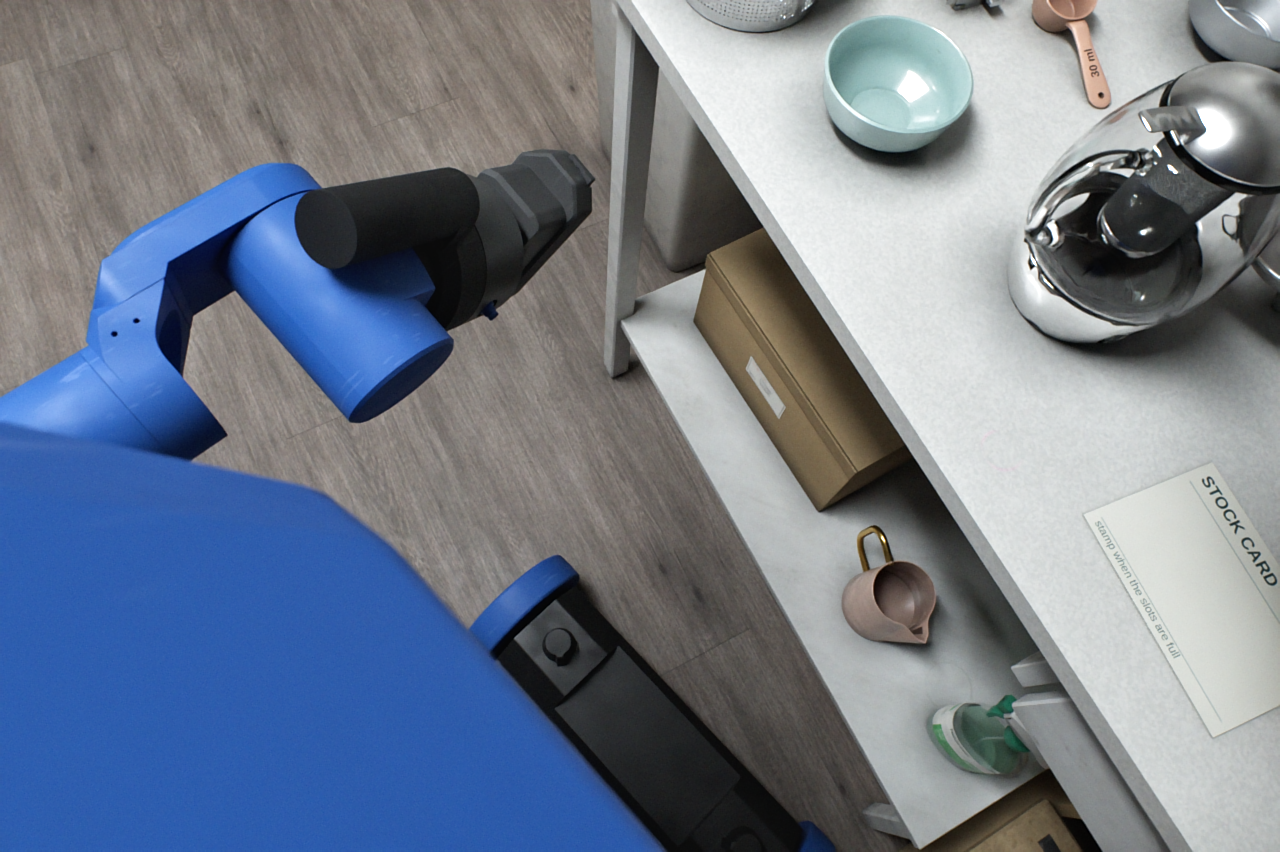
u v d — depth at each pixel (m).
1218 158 0.435
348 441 1.473
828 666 1.164
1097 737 0.526
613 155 0.993
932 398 0.575
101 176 1.630
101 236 1.584
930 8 0.705
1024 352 0.593
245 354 1.518
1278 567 0.547
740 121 0.649
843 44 0.633
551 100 1.767
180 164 1.651
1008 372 0.586
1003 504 0.551
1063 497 0.556
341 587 0.072
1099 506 0.555
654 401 1.538
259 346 1.525
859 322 0.593
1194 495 0.561
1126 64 0.697
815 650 1.170
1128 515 0.553
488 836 0.062
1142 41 0.707
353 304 0.390
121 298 0.359
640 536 1.446
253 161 1.665
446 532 1.427
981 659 1.181
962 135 0.659
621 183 1.010
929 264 0.614
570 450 1.493
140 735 0.051
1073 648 0.520
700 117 0.666
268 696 0.059
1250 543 0.552
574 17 1.852
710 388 1.302
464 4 1.845
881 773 1.118
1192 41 0.711
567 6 1.862
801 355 1.108
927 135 0.603
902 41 0.647
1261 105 0.429
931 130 0.597
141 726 0.052
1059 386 0.585
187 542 0.065
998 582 0.555
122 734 0.050
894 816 1.180
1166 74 0.696
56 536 0.058
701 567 1.434
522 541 1.430
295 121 1.705
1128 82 0.690
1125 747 0.504
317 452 1.462
